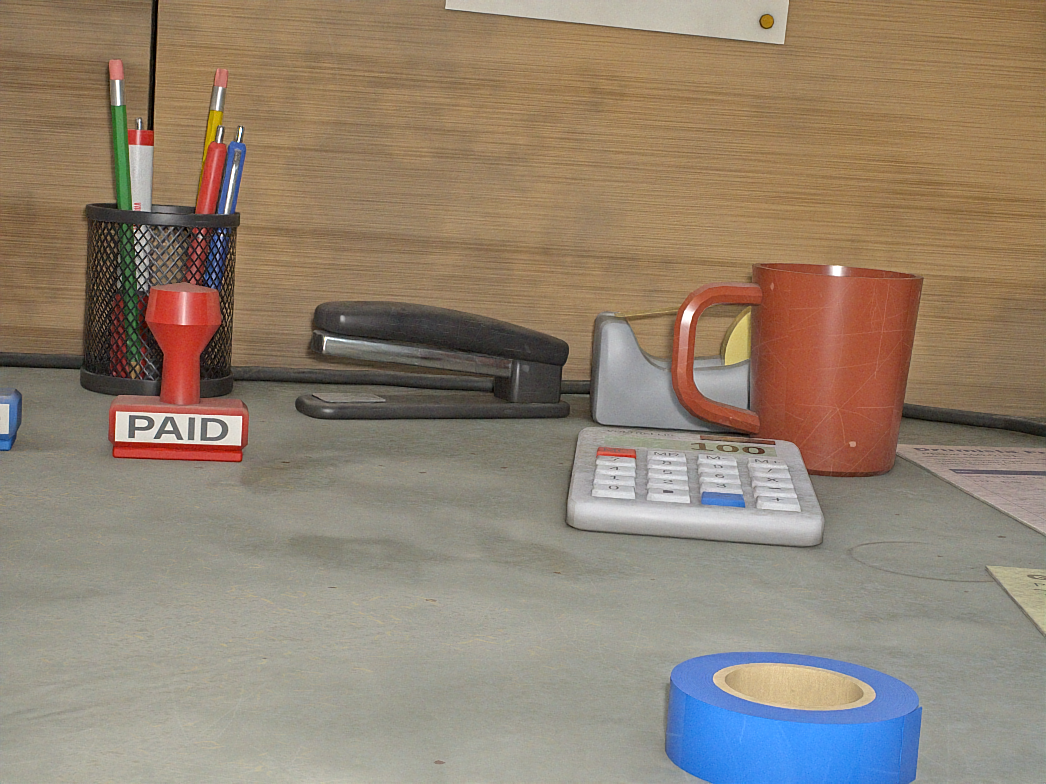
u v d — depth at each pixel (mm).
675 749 477
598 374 1016
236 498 769
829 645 602
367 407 988
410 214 1133
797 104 1141
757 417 925
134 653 544
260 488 793
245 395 1047
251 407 1006
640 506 745
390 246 1134
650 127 1136
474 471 863
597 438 860
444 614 609
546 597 640
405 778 455
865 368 898
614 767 473
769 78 1138
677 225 1146
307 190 1126
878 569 715
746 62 1135
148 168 1033
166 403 845
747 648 592
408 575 658
